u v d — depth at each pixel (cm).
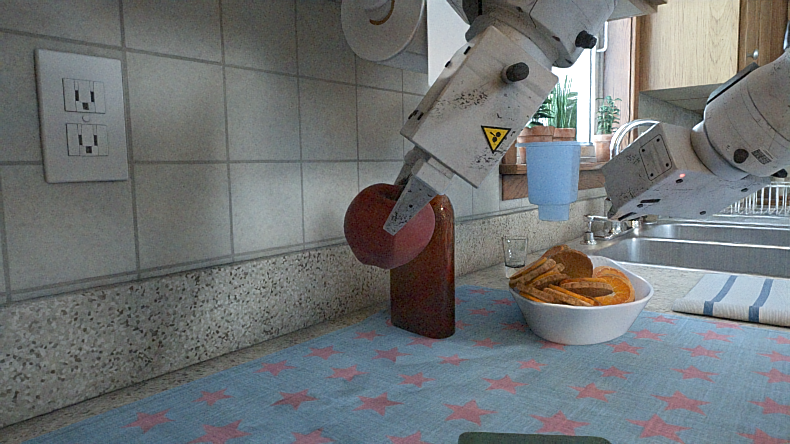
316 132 69.6
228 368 54.8
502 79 32.3
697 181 51.8
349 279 73.9
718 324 65.9
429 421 42.4
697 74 175.8
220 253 59.2
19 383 43.6
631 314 60.3
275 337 64.2
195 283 55.5
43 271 45.7
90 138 47.5
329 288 70.9
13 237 43.9
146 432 41.6
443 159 33.2
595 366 53.1
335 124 72.2
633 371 51.7
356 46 57.9
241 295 60.0
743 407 43.8
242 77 60.4
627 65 182.4
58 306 45.5
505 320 69.3
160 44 52.8
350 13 58.0
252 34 61.2
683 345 58.7
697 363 53.4
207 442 39.9
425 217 38.6
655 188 52.3
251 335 61.4
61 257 46.7
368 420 42.8
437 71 53.6
